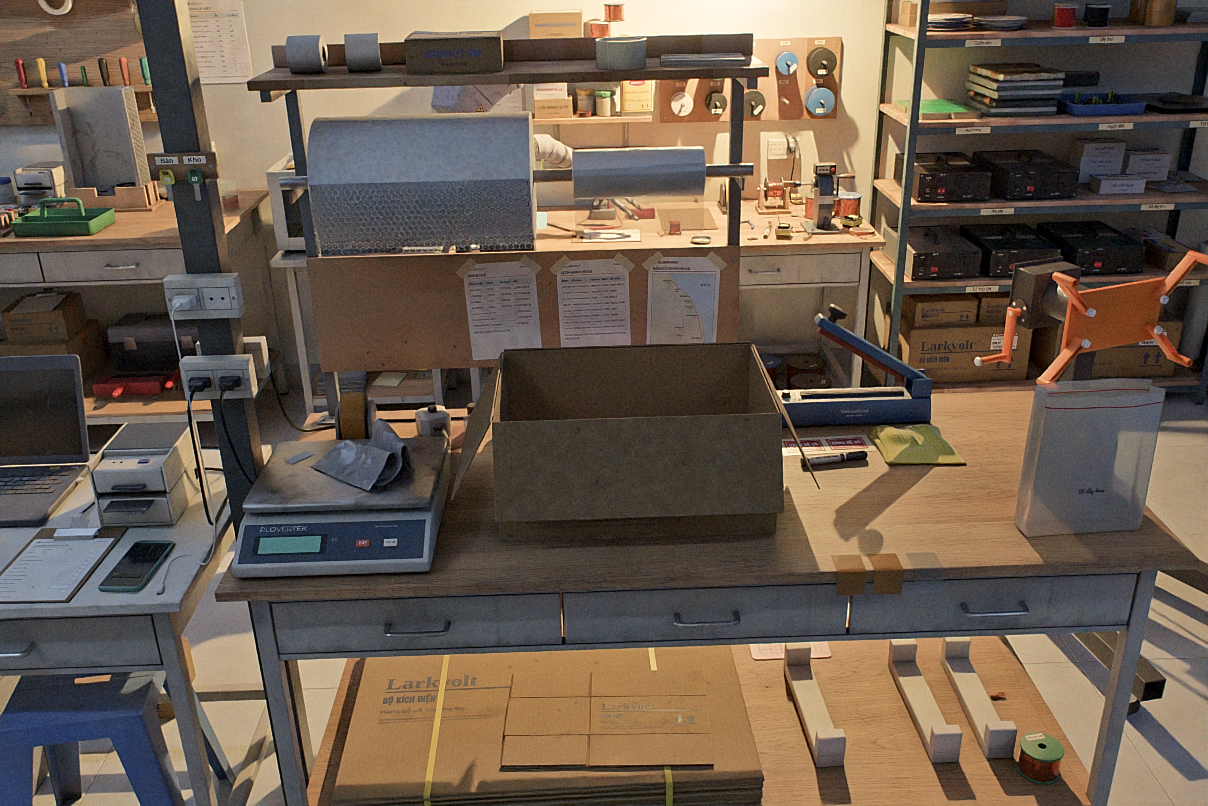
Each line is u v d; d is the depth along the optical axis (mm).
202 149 1789
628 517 1776
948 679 2377
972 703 2261
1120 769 2449
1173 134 4258
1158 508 3511
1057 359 2760
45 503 2102
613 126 4188
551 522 1855
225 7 3974
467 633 1842
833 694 2340
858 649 2481
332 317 2259
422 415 2231
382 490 1850
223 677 2823
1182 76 4169
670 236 3842
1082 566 1771
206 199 1811
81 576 1886
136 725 2018
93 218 3703
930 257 3986
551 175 2063
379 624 1830
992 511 1927
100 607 1811
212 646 2947
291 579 1776
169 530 2031
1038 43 3670
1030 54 4121
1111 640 2641
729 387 2118
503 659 2379
